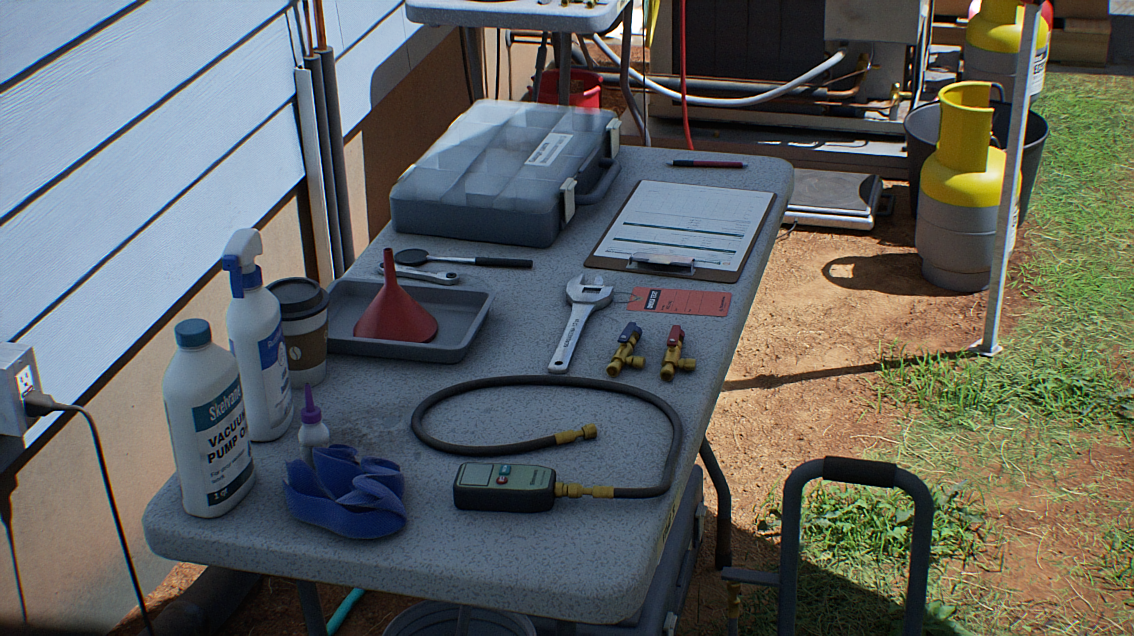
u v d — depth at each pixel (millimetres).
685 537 2737
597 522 1786
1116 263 3905
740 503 3077
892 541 2909
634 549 1741
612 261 2342
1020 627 2737
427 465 1895
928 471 3150
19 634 2482
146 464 2813
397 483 1810
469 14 3428
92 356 2562
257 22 2998
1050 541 2944
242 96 2979
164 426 2862
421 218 2426
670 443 1922
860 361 3533
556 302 2243
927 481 3120
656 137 4496
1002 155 3713
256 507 1830
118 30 2549
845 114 4493
